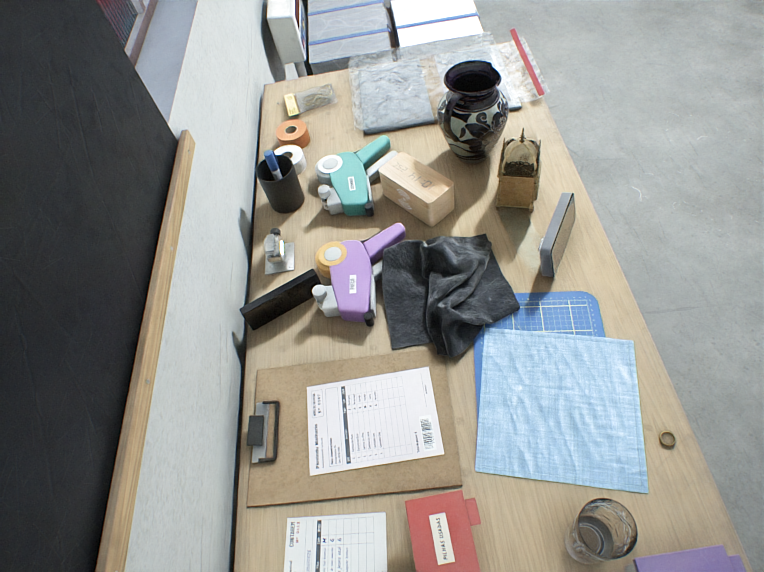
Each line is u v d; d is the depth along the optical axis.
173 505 0.615
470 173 1.093
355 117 1.247
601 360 0.819
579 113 2.424
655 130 2.300
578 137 2.334
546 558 0.678
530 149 0.907
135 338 0.589
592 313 0.869
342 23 2.301
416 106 1.225
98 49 0.601
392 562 0.698
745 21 2.678
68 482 0.443
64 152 0.511
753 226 1.948
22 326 0.421
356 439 0.796
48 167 0.483
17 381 0.405
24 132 0.457
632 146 2.261
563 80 2.577
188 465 0.669
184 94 0.853
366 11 2.334
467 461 0.762
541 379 0.814
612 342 0.835
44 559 0.402
